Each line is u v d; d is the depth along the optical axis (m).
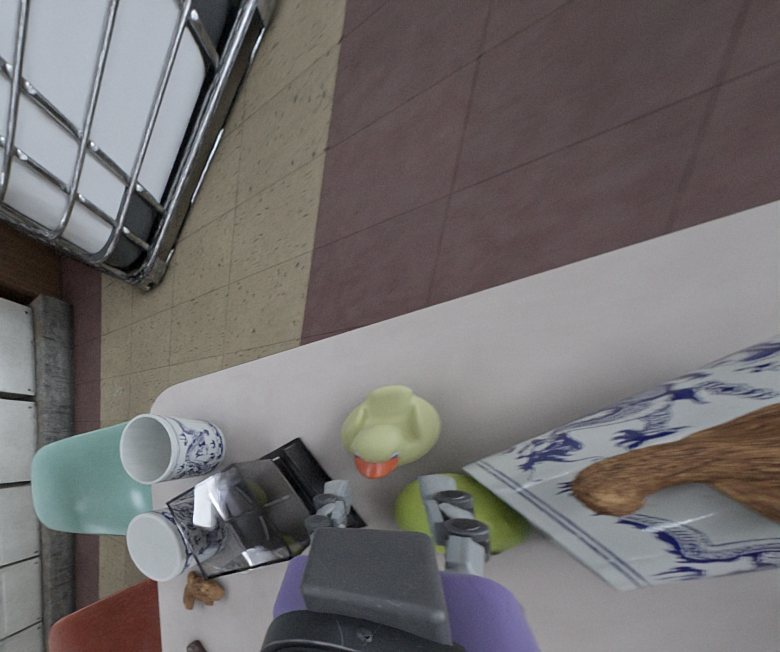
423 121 0.687
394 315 0.760
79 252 1.173
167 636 0.507
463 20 0.629
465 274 0.664
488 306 0.208
